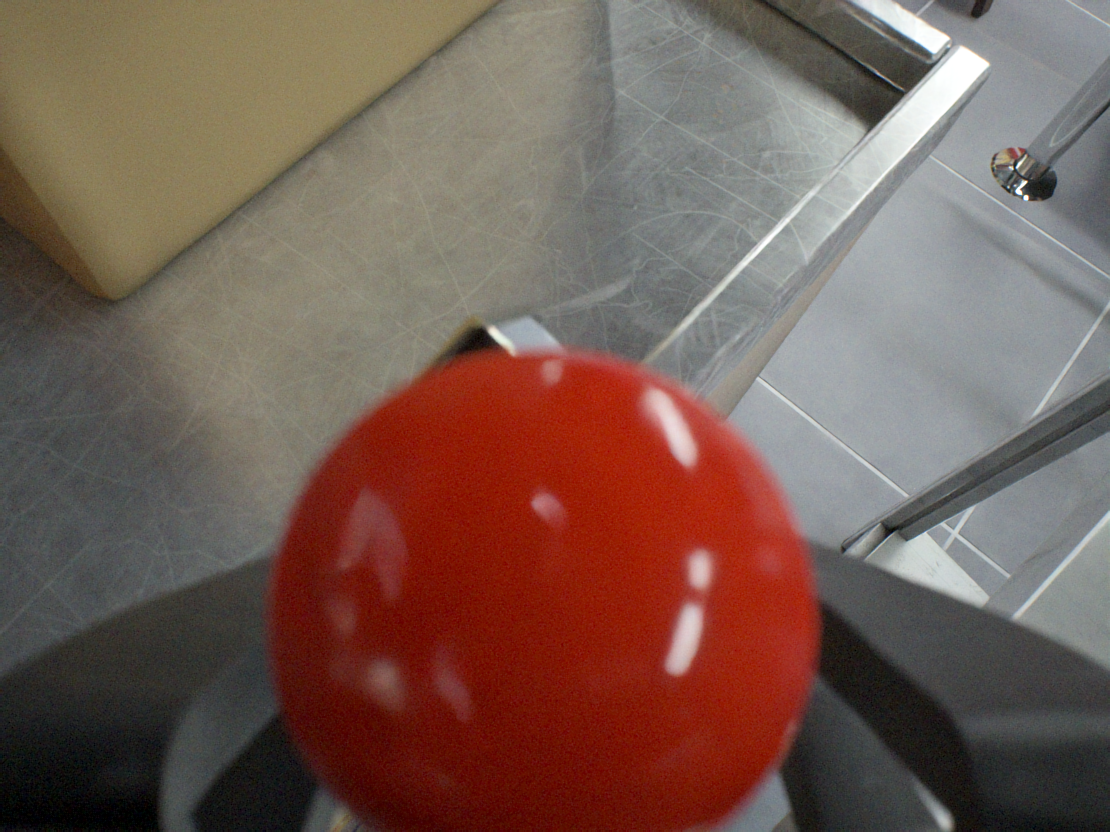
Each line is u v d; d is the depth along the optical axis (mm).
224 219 299
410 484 51
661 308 301
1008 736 68
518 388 54
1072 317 1400
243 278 289
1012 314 1390
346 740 52
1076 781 66
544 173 322
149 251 275
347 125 322
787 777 110
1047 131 1431
